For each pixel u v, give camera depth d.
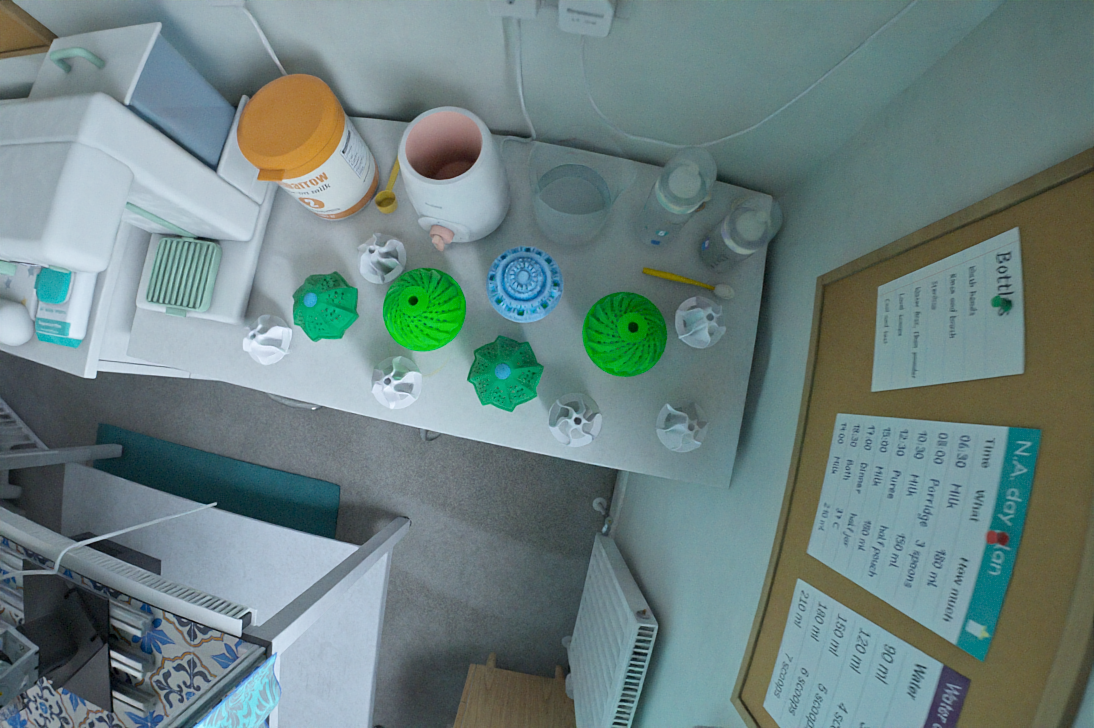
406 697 1.378
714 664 0.539
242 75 0.550
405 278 0.506
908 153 0.352
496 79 0.512
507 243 0.598
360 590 1.172
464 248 0.597
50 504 1.415
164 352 0.591
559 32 0.416
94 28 0.431
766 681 0.400
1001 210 0.235
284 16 0.429
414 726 1.371
